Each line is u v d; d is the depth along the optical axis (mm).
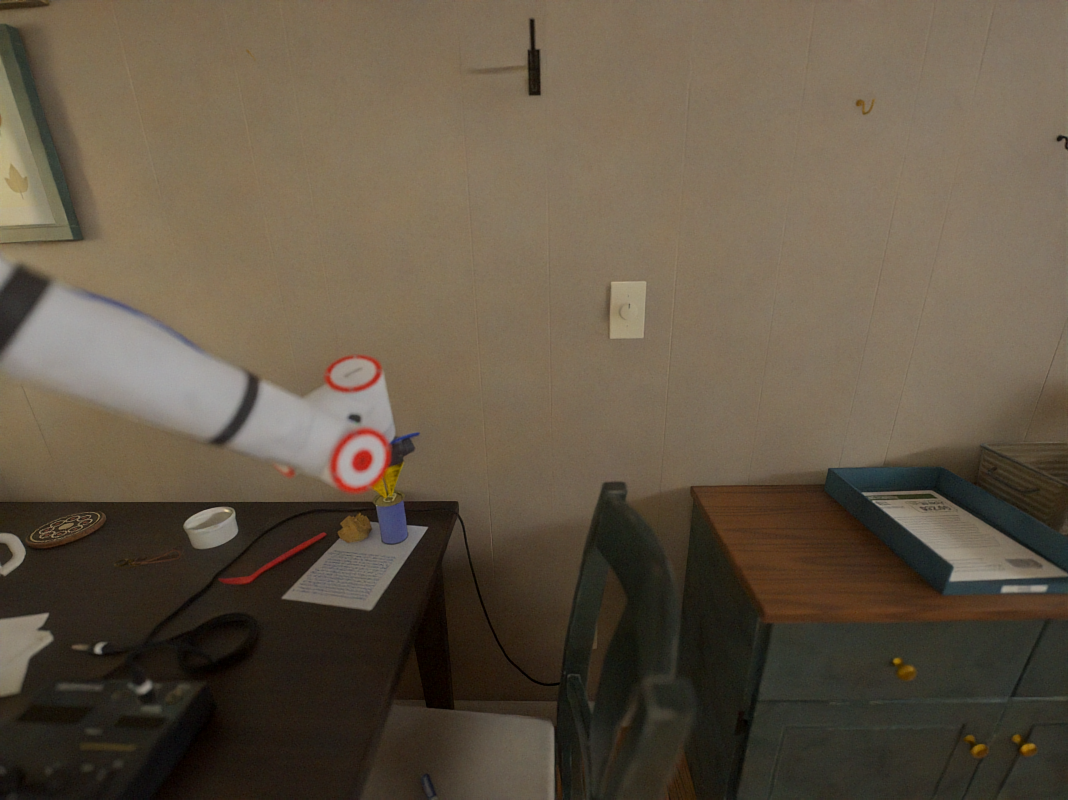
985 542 802
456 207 866
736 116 803
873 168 824
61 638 688
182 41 785
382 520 884
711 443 1015
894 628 691
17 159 844
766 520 897
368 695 592
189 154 846
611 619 1191
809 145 814
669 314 923
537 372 971
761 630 723
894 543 791
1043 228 848
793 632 698
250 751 526
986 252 866
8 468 1088
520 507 1084
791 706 752
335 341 960
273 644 673
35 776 452
